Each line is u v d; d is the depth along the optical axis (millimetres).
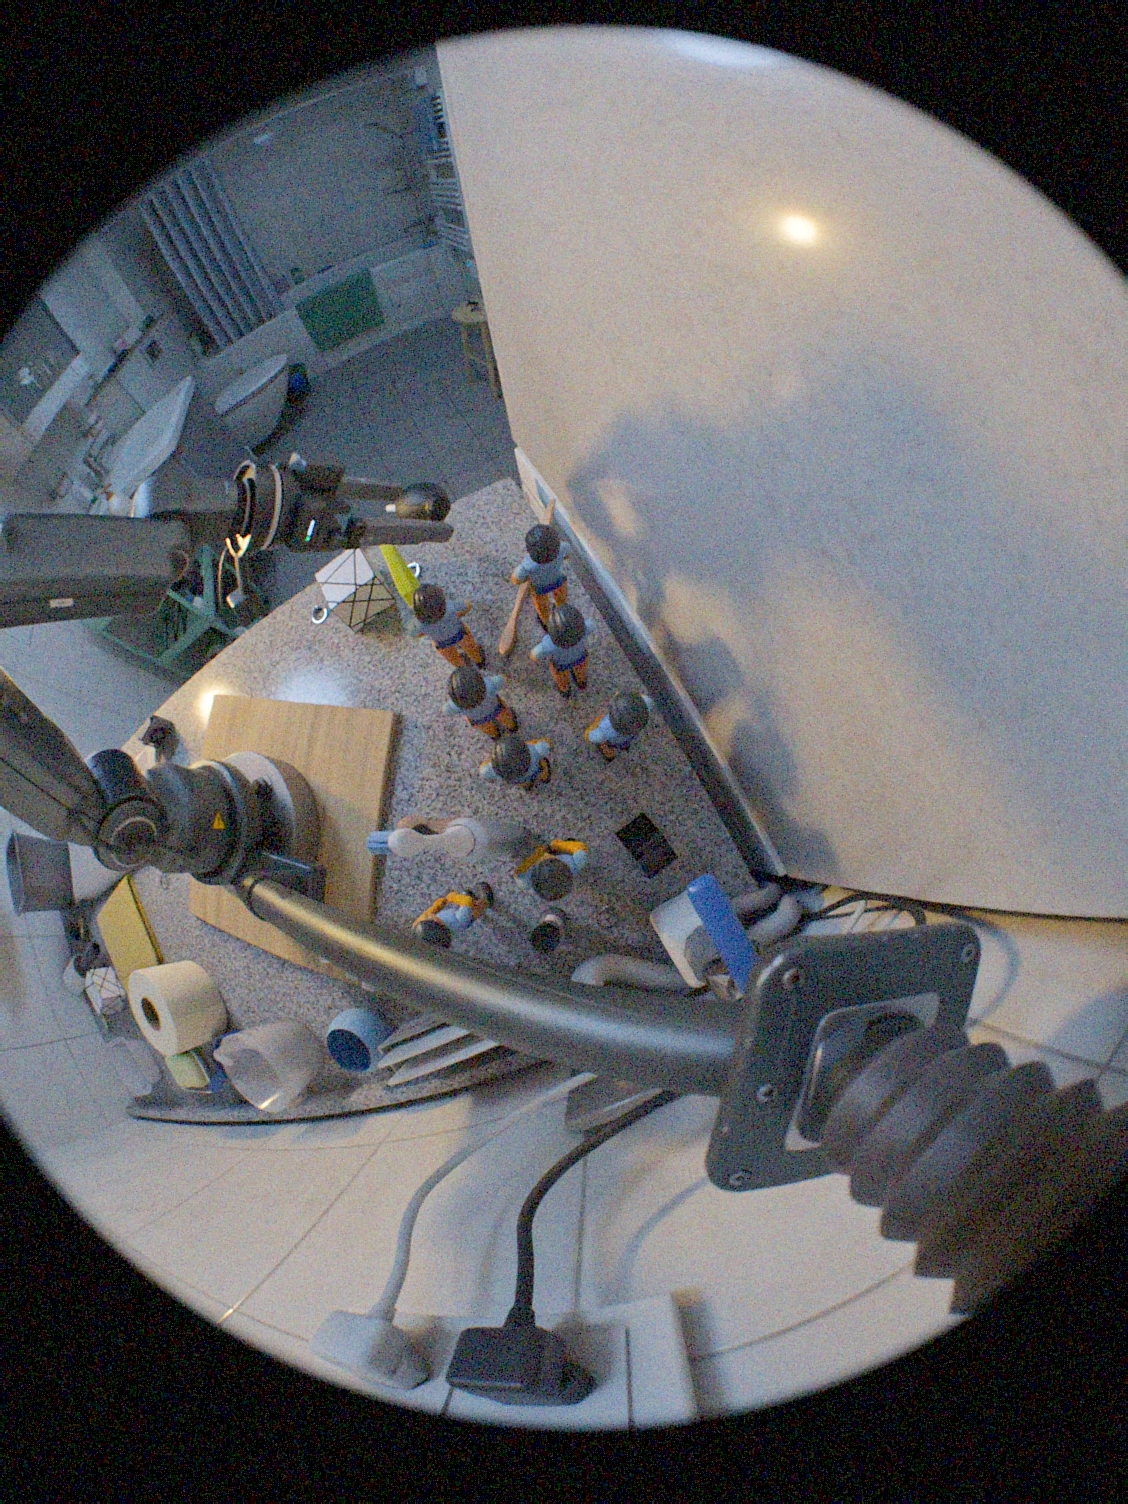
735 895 385
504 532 473
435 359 1815
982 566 90
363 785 404
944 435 77
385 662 443
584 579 551
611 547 397
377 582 412
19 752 89
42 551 79
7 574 58
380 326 1805
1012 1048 85
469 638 373
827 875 294
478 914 325
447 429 1654
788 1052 64
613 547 392
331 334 1649
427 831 231
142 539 143
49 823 116
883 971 66
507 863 398
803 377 110
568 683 399
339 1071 345
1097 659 60
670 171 67
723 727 368
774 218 62
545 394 320
